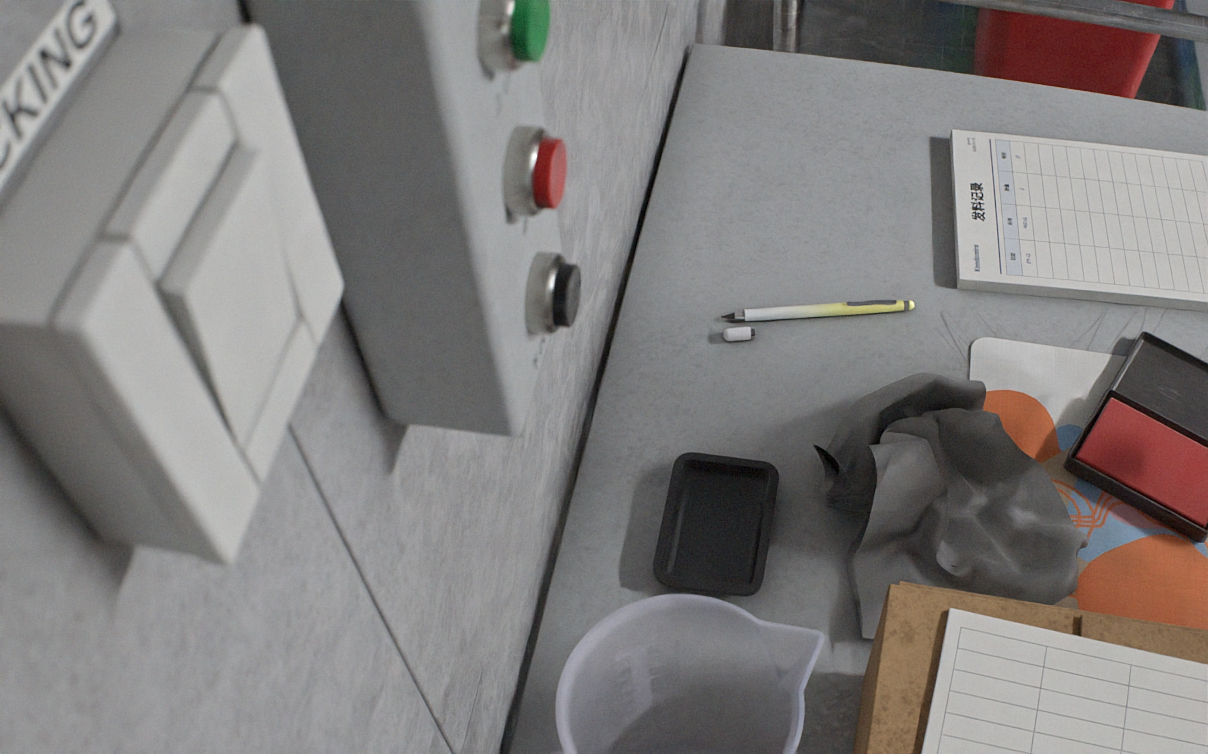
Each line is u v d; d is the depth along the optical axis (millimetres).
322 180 350
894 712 602
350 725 461
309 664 413
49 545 250
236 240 242
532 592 762
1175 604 778
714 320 903
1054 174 976
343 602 440
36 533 244
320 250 295
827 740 730
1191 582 787
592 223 792
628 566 792
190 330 233
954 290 922
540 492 749
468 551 603
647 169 973
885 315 907
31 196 217
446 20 304
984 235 937
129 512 256
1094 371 880
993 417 799
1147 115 1039
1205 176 982
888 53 1446
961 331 900
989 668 612
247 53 240
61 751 261
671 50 1003
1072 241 936
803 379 874
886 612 632
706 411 858
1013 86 1054
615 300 915
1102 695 604
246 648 361
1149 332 903
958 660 614
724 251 940
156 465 234
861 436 807
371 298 394
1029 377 876
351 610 449
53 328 199
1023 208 954
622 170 868
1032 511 797
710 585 768
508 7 327
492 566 655
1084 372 879
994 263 921
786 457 838
